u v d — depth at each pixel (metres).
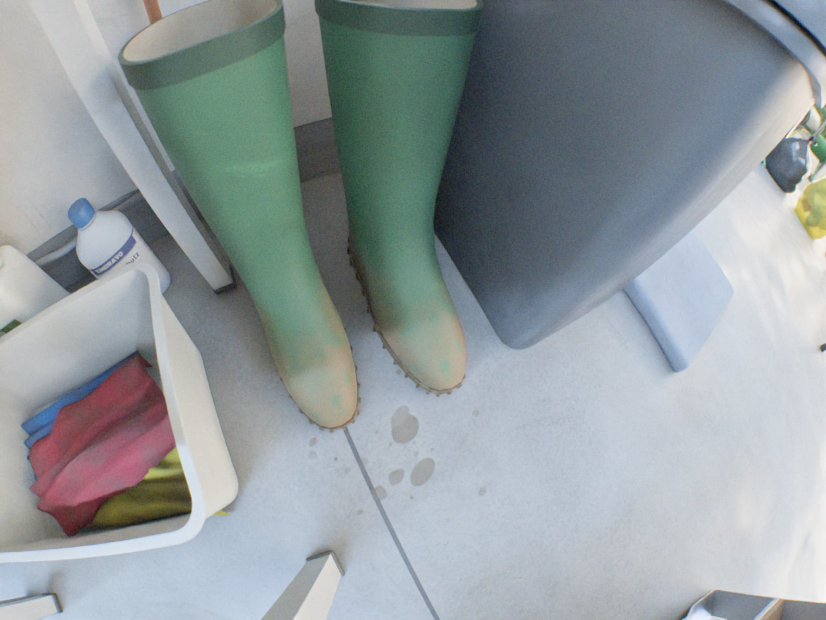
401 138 0.246
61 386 0.376
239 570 0.318
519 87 0.225
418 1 0.228
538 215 0.281
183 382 0.310
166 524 0.260
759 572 0.215
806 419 0.340
